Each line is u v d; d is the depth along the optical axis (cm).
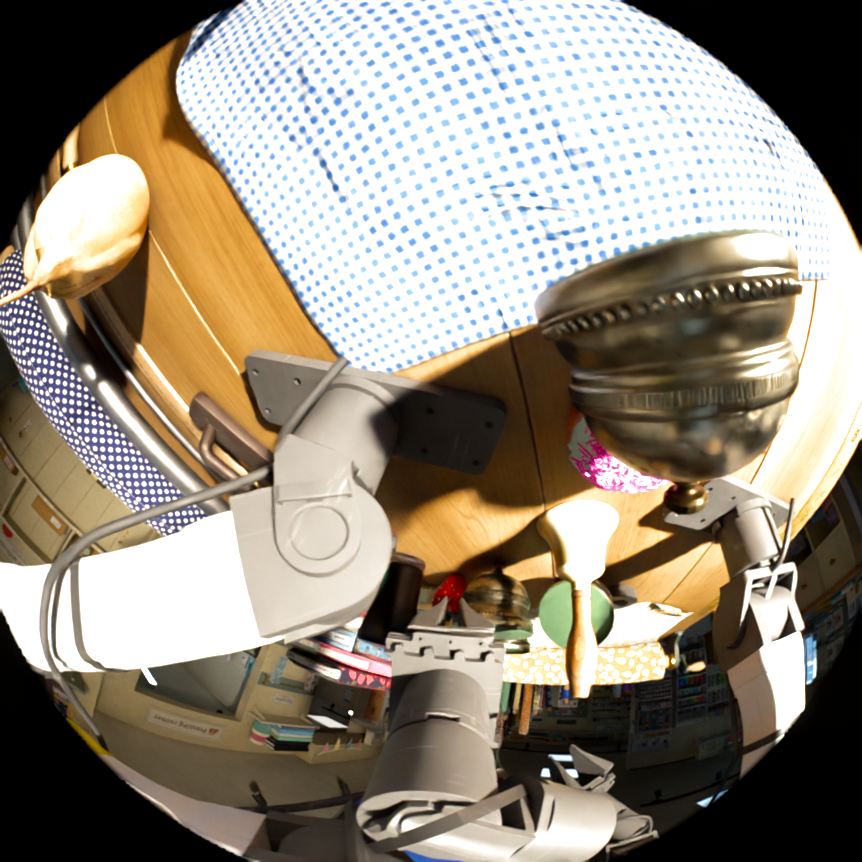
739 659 11.7
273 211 12.7
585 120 7.4
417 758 7.5
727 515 19.5
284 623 8.7
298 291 16.1
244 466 34.1
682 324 5.0
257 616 8.6
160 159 9.8
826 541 55.5
